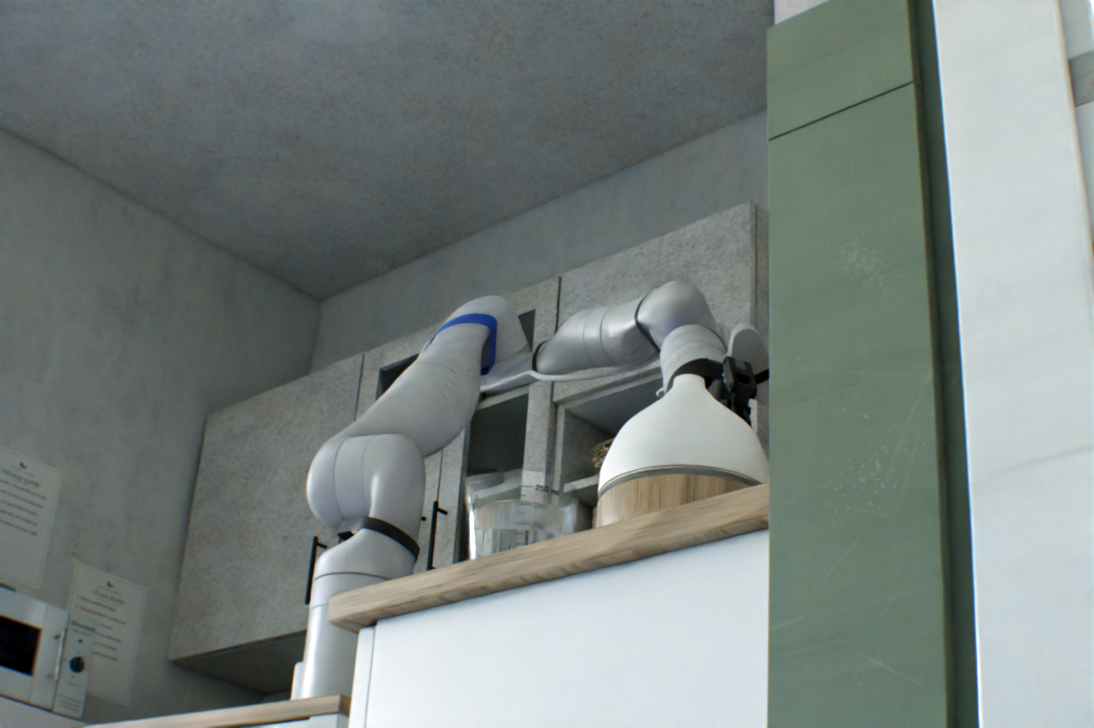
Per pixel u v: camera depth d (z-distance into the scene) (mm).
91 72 3468
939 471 719
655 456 977
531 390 3132
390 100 3518
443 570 991
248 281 4189
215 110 3583
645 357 1753
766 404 1561
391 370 3601
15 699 3036
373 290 4223
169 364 3907
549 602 934
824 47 875
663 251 3030
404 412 1647
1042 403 690
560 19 3231
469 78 3430
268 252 4151
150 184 3880
